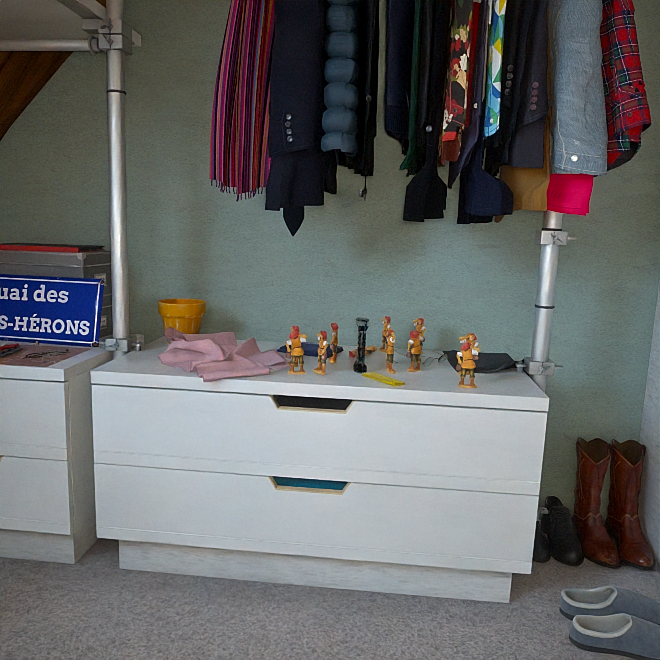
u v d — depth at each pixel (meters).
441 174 1.856
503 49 1.344
